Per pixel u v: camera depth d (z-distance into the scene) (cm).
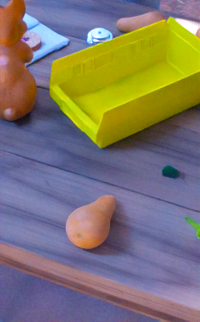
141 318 185.9
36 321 184.1
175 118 126.5
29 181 113.9
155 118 123.6
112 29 146.8
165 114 124.7
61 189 112.8
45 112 126.5
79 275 102.4
